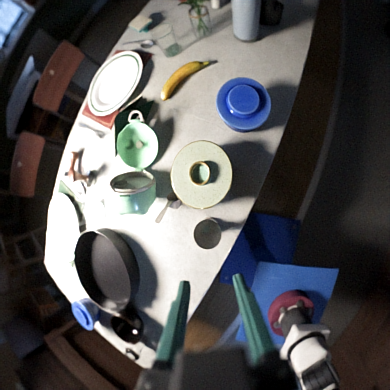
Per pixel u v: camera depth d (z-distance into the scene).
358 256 0.859
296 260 0.999
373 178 0.830
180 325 0.102
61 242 0.531
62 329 0.852
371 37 0.686
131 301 0.462
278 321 0.410
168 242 0.430
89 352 0.948
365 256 0.838
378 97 0.766
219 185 0.323
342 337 0.804
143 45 0.457
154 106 0.443
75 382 0.592
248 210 0.384
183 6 0.427
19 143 0.592
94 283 0.494
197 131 0.413
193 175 0.335
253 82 0.304
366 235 0.844
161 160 0.435
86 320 0.414
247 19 0.286
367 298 0.780
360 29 0.722
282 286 0.453
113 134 0.476
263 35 0.365
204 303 1.151
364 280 0.825
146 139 0.428
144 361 0.459
